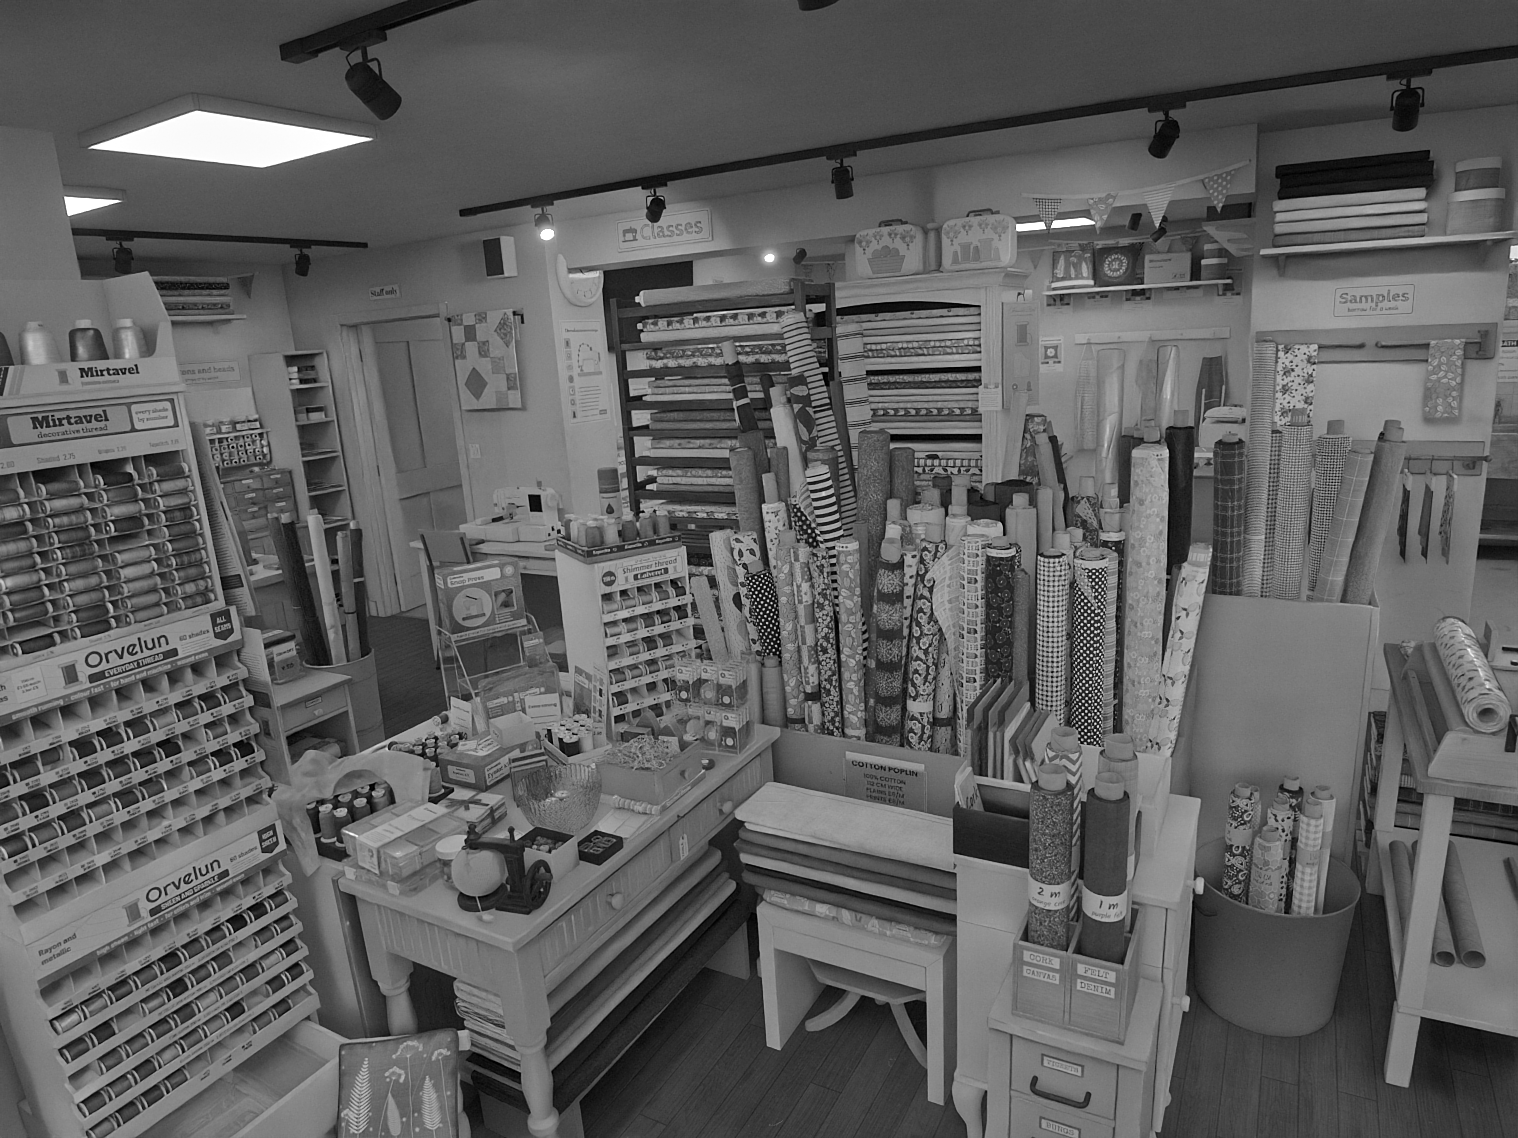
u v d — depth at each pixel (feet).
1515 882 8.224
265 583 13.574
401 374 22.176
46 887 4.983
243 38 6.626
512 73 8.027
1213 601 8.697
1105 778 4.925
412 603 22.774
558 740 7.811
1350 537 8.065
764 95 9.348
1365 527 8.027
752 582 8.924
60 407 4.926
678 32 7.256
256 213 14.094
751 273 27.253
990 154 13.331
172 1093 5.652
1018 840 5.761
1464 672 6.689
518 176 12.781
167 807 5.625
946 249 13.864
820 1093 7.431
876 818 7.300
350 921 6.416
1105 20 7.519
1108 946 4.981
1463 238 11.218
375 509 21.791
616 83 8.570
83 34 6.238
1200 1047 7.613
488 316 18.253
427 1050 5.954
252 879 6.232
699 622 11.751
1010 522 8.496
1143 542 7.246
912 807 8.344
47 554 4.997
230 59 7.051
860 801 7.588
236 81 7.606
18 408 4.754
